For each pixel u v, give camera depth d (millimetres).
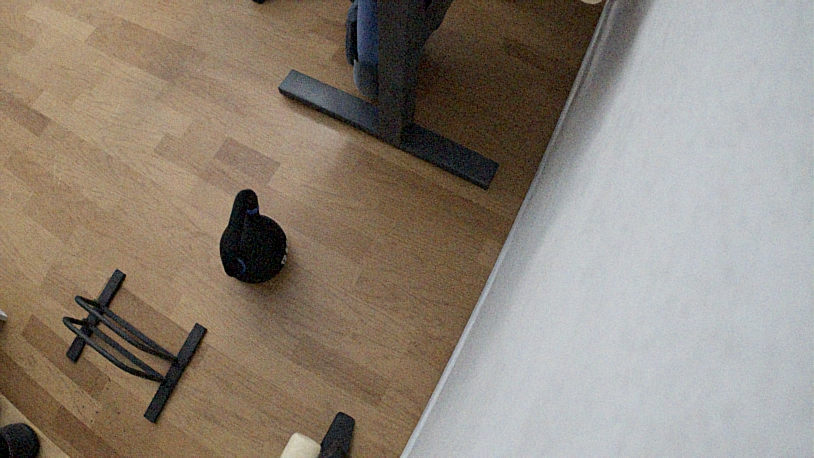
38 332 1072
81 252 1148
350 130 1278
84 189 1207
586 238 386
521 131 1291
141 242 1162
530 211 996
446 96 1321
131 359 1037
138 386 1044
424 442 795
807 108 129
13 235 1156
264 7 1422
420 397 1060
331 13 1415
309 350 1089
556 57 1381
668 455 129
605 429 183
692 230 190
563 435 224
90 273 1130
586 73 1146
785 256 116
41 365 1045
